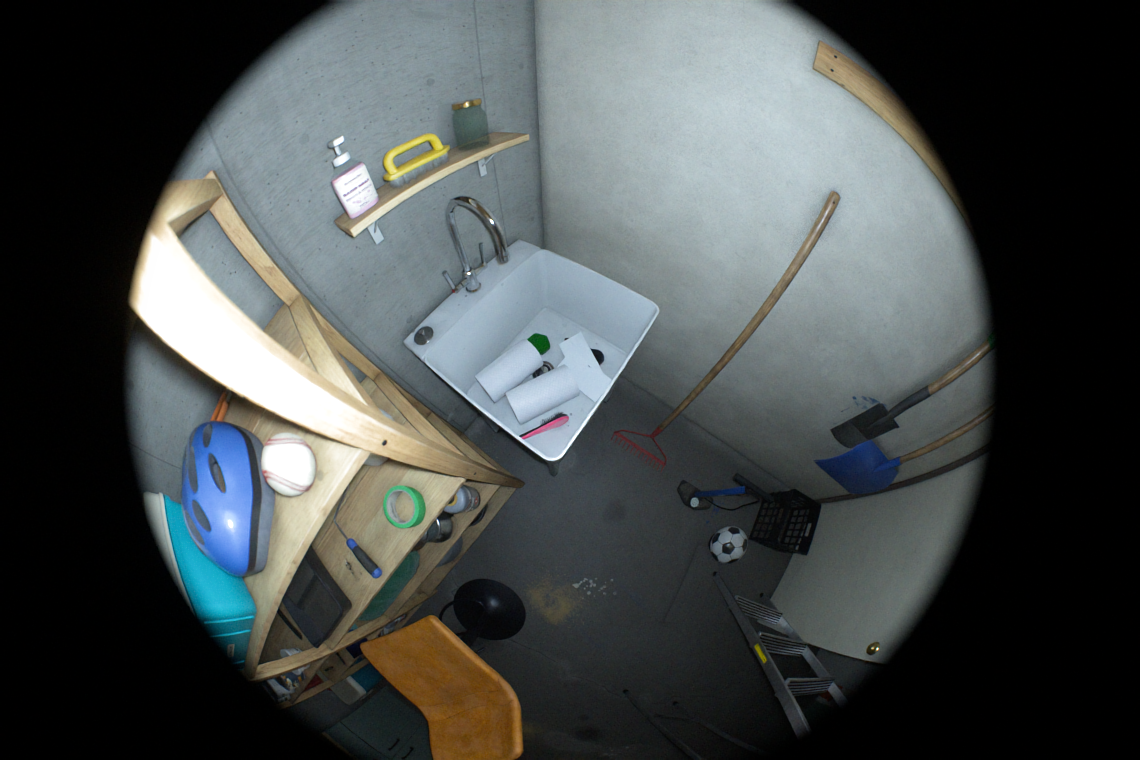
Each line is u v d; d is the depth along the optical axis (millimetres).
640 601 1051
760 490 798
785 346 715
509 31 276
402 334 733
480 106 440
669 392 1428
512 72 405
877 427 493
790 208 410
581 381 1006
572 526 1259
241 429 194
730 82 253
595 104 488
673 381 1327
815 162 272
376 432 237
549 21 268
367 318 587
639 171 612
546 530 1249
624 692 724
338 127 230
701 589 1049
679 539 1201
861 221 271
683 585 1074
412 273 644
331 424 177
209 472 99
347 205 314
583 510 1297
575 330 1124
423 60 235
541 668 856
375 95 234
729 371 1001
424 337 737
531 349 947
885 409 439
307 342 297
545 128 630
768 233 507
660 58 286
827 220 333
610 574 1134
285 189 223
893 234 207
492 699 368
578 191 794
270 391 111
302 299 344
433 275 716
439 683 391
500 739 208
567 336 1111
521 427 943
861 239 300
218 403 225
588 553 1192
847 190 253
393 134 339
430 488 541
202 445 105
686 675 758
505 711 319
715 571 1090
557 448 911
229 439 155
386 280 580
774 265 560
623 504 1306
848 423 611
